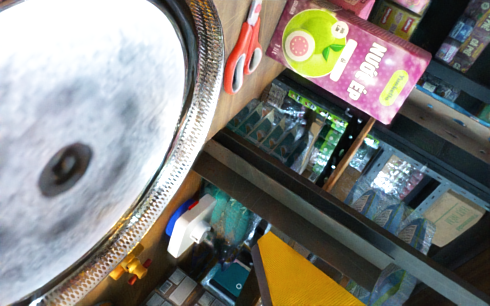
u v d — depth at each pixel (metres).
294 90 2.011
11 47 0.180
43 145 0.235
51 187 0.264
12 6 0.169
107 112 0.272
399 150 1.858
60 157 0.255
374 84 0.496
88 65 0.230
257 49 0.498
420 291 1.004
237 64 0.485
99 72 0.242
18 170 0.229
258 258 0.063
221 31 0.299
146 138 0.340
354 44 0.491
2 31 0.172
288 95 2.032
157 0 0.250
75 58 0.218
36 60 0.196
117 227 0.387
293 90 2.015
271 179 0.543
